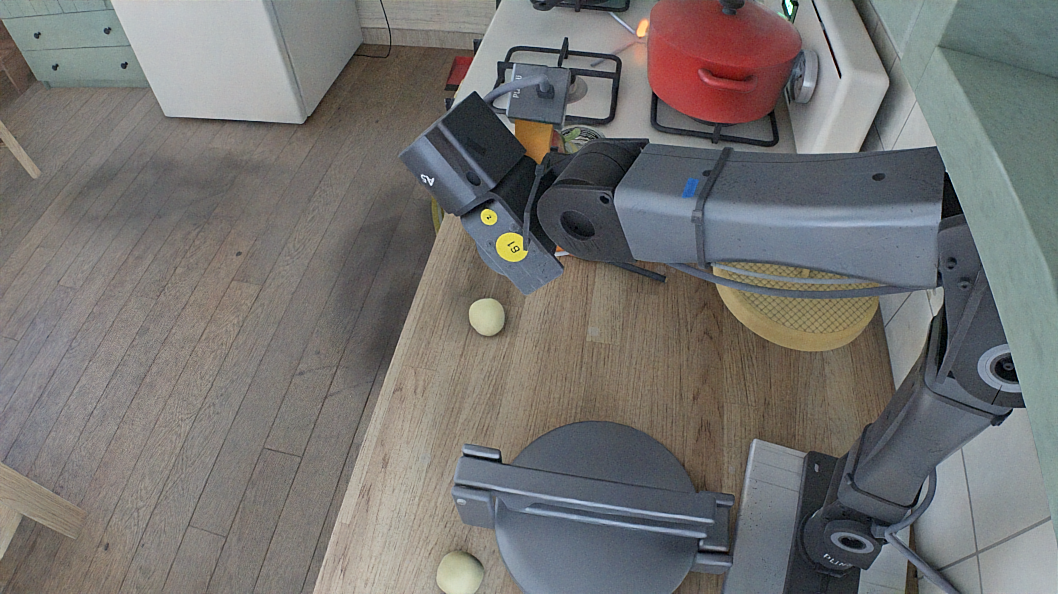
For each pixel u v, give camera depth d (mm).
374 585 549
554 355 709
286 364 1745
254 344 1788
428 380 690
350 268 1970
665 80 897
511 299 760
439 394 679
